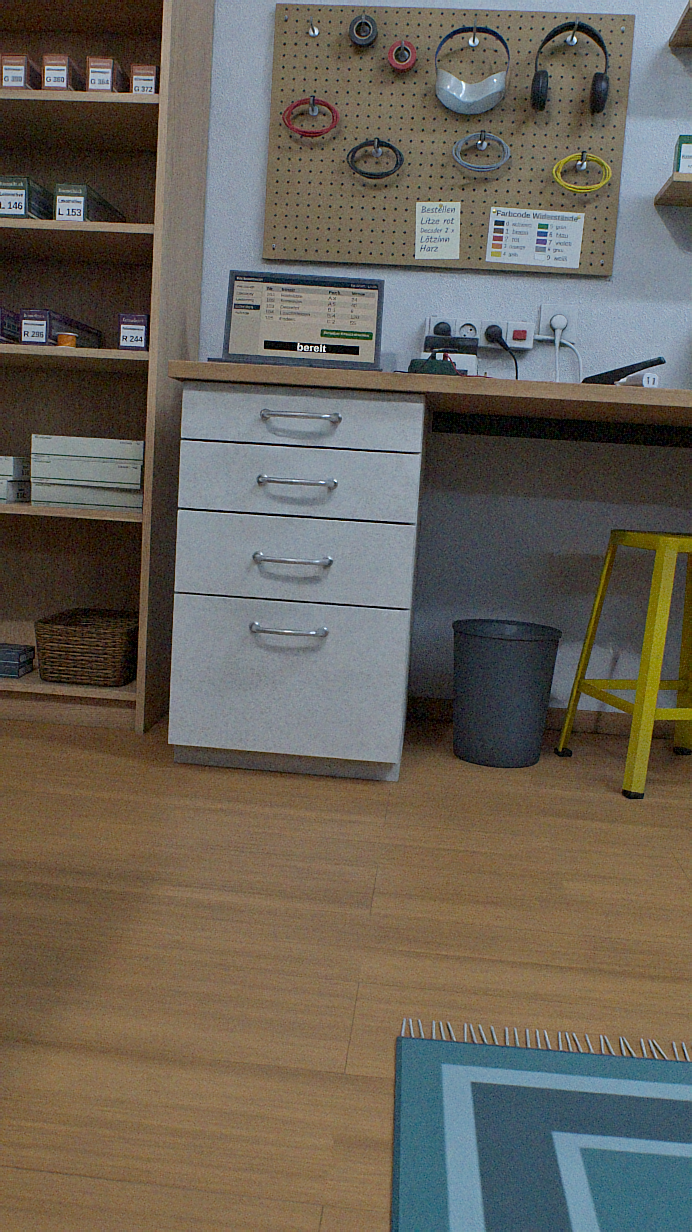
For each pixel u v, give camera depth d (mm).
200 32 2293
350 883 1522
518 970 1283
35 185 2179
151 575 2237
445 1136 940
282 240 2447
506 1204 855
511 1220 836
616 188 2368
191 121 2277
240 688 1984
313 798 1906
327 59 2384
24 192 2146
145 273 2480
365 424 1899
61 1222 809
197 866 1549
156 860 1562
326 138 2408
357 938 1343
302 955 1286
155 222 2120
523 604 2531
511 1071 1051
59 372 2529
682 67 2340
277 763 2059
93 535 2575
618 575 2502
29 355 2213
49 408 2543
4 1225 801
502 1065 1061
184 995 1171
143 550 2212
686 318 2411
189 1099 979
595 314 2427
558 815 1897
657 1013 1197
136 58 2416
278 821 1770
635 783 2027
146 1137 919
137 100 2095
